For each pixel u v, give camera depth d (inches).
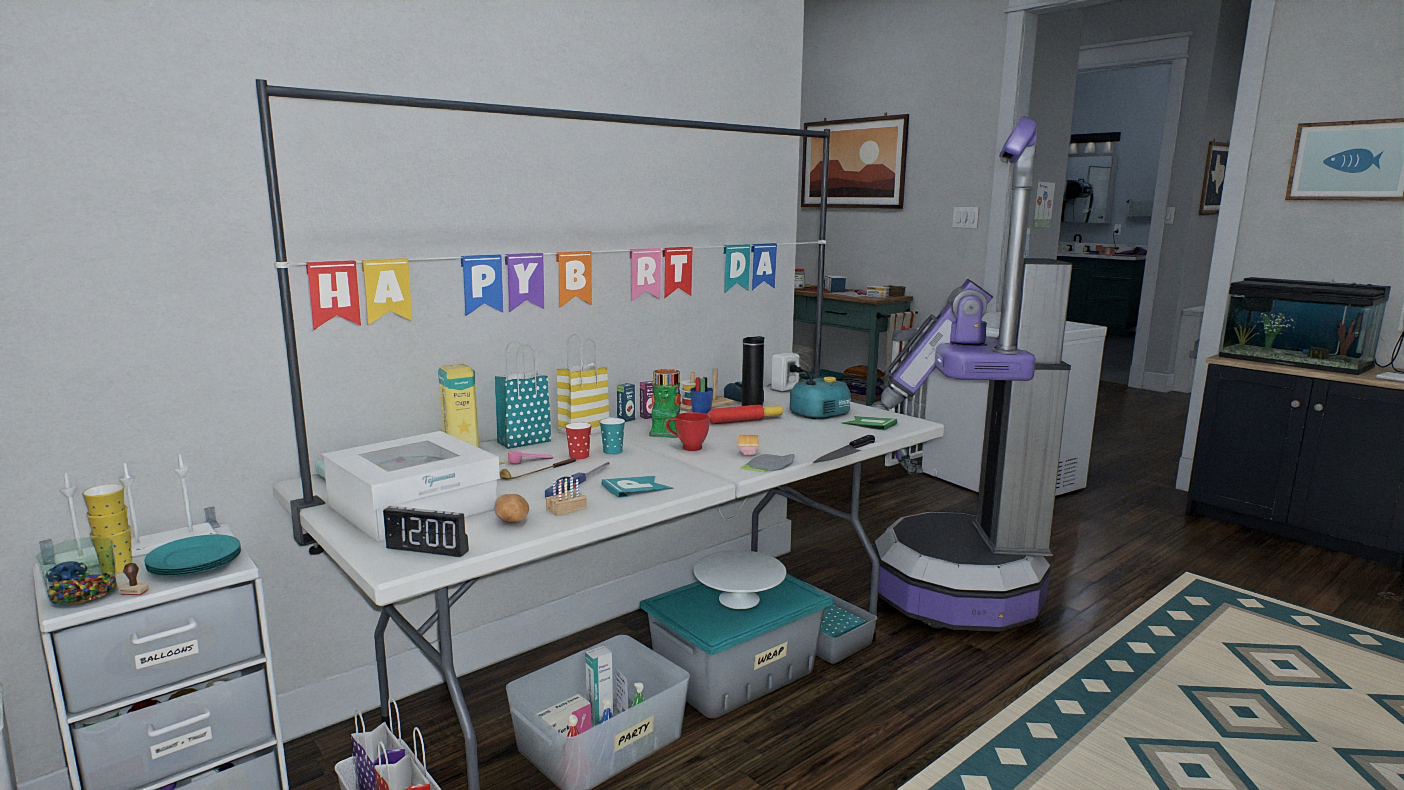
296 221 80.08
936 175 200.59
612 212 103.03
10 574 70.86
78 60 67.39
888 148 209.47
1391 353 139.22
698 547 123.83
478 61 88.60
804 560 133.56
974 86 189.60
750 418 105.27
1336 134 140.14
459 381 88.60
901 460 115.71
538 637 107.19
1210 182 244.31
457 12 86.21
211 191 75.08
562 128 96.45
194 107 73.05
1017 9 177.89
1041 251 211.16
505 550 66.94
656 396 98.07
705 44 107.34
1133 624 113.74
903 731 90.75
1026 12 178.02
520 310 97.38
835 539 141.89
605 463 86.74
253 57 75.22
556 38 93.86
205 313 76.59
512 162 93.25
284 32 76.43
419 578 62.32
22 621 72.02
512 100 91.88
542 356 100.45
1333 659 105.35
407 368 89.91
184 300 75.32
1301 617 115.96
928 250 205.44
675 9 103.38
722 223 114.92
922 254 206.94
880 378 215.69
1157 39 239.12
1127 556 135.86
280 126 77.67
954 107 194.24
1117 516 153.07
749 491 84.00
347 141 81.68
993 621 108.44
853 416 108.52
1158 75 348.22
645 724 84.43
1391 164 135.25
